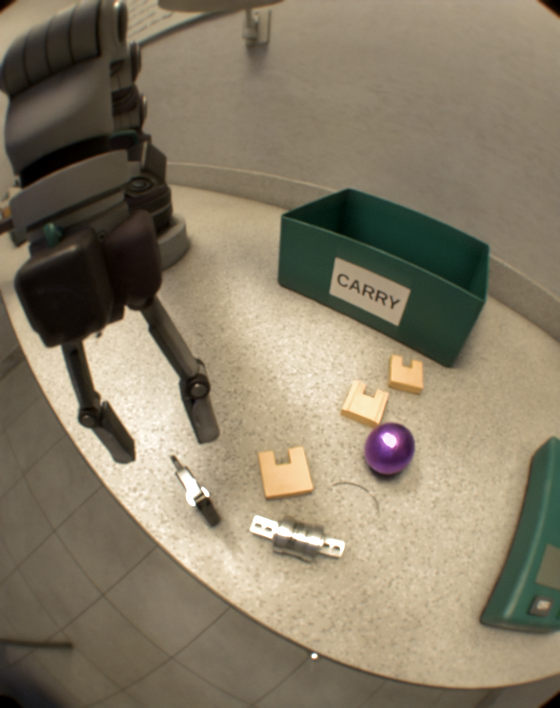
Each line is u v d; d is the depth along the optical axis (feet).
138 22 1.231
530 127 0.728
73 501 3.025
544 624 0.235
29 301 0.197
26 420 3.718
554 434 0.835
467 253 1.304
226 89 1.636
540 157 0.805
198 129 2.032
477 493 0.721
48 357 1.018
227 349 1.088
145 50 1.569
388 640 0.446
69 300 0.214
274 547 0.591
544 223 1.022
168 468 0.776
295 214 1.214
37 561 2.258
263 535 0.626
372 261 1.016
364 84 1.167
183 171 2.353
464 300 0.873
